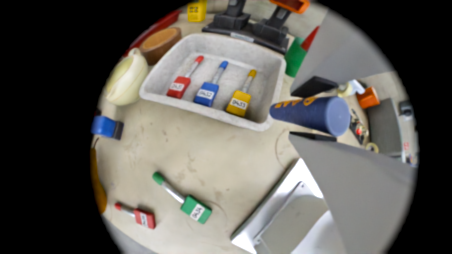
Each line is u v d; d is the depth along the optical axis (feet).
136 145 0.421
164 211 0.445
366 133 0.877
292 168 0.617
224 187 0.551
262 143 0.624
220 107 0.567
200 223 0.497
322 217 0.355
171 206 0.462
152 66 0.445
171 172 0.481
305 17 0.551
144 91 0.318
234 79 0.601
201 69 0.547
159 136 0.472
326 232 0.333
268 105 0.497
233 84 0.597
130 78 0.238
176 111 0.506
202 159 0.532
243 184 0.579
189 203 0.457
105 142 0.318
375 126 0.984
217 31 0.566
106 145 0.322
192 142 0.524
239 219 0.556
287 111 0.240
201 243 0.481
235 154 0.580
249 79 0.583
